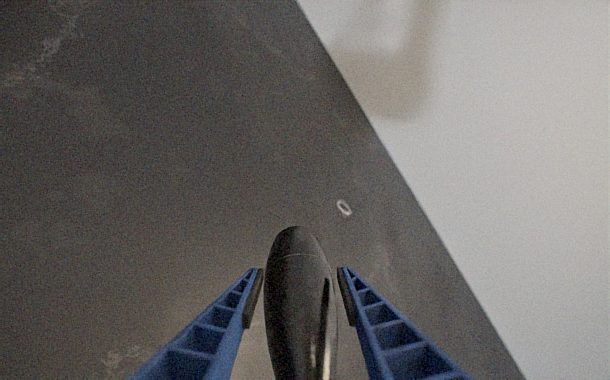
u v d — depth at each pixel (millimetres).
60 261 149
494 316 632
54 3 207
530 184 526
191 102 264
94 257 161
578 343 575
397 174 599
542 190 521
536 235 548
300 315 94
